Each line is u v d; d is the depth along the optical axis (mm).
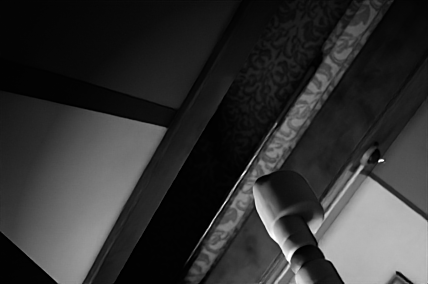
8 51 291
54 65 329
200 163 2109
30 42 300
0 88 304
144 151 501
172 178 568
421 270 1946
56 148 388
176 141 518
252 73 1968
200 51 460
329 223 1939
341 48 1310
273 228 174
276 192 175
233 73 519
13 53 295
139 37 379
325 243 2031
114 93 400
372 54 1303
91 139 418
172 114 495
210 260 1580
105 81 382
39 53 312
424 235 1915
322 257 165
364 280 2018
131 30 367
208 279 1576
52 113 359
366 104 1334
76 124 389
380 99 1321
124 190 520
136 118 449
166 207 2197
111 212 528
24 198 396
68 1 303
